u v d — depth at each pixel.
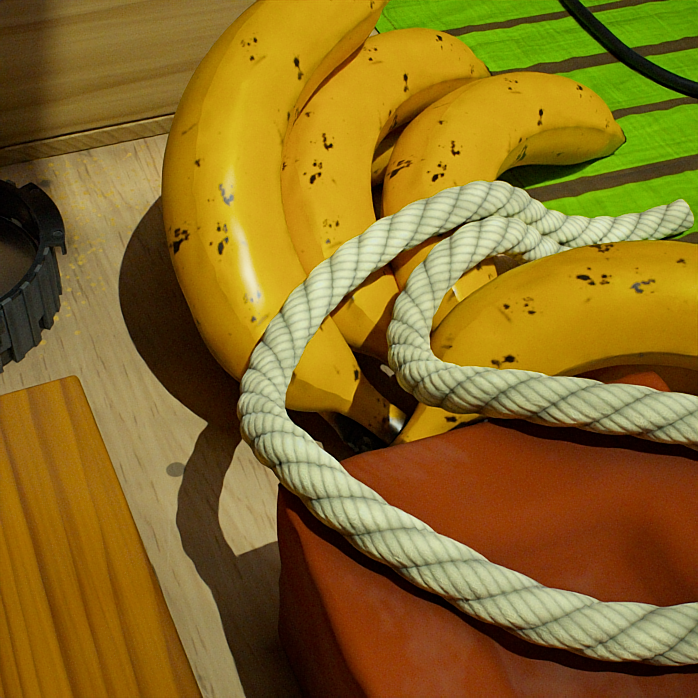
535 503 0.260
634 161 0.461
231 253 0.326
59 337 0.388
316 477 0.248
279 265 0.330
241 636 0.308
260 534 0.332
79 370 0.377
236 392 0.371
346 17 0.364
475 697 0.226
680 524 0.257
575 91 0.426
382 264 0.338
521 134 0.400
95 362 0.380
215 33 0.451
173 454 0.353
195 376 0.376
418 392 0.292
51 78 0.438
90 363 0.380
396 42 0.404
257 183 0.334
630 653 0.229
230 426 0.361
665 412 0.260
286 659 0.303
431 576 0.234
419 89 0.403
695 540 0.254
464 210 0.347
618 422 0.262
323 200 0.354
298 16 0.354
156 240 0.425
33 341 0.383
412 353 0.302
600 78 0.506
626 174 0.454
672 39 0.531
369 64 0.390
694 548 0.252
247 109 0.338
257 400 0.278
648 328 0.314
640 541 0.258
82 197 0.443
